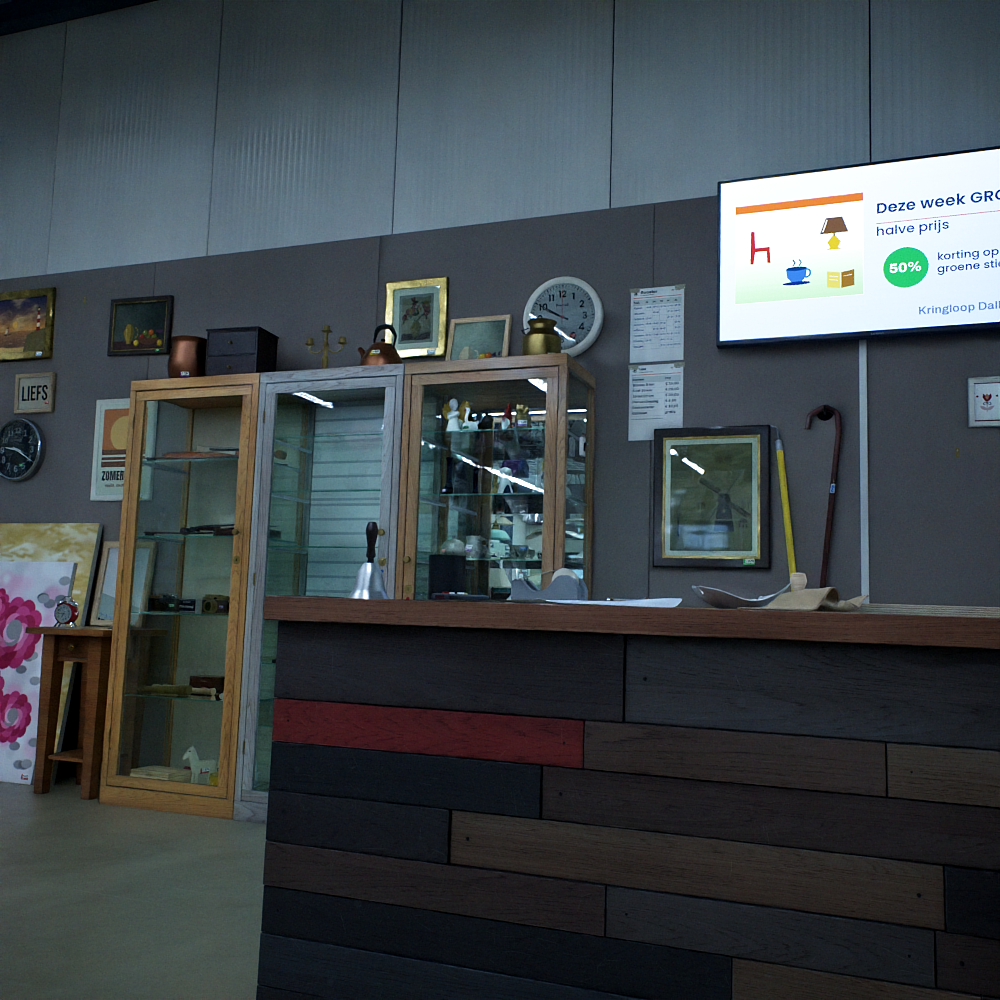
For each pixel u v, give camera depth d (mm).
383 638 1527
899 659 1267
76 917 2542
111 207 4907
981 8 3544
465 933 1427
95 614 4475
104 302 4759
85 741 4034
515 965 1396
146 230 4809
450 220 4215
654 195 3900
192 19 4861
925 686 1253
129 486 4068
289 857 1540
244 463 3876
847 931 1249
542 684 1427
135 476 4060
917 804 1241
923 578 3325
